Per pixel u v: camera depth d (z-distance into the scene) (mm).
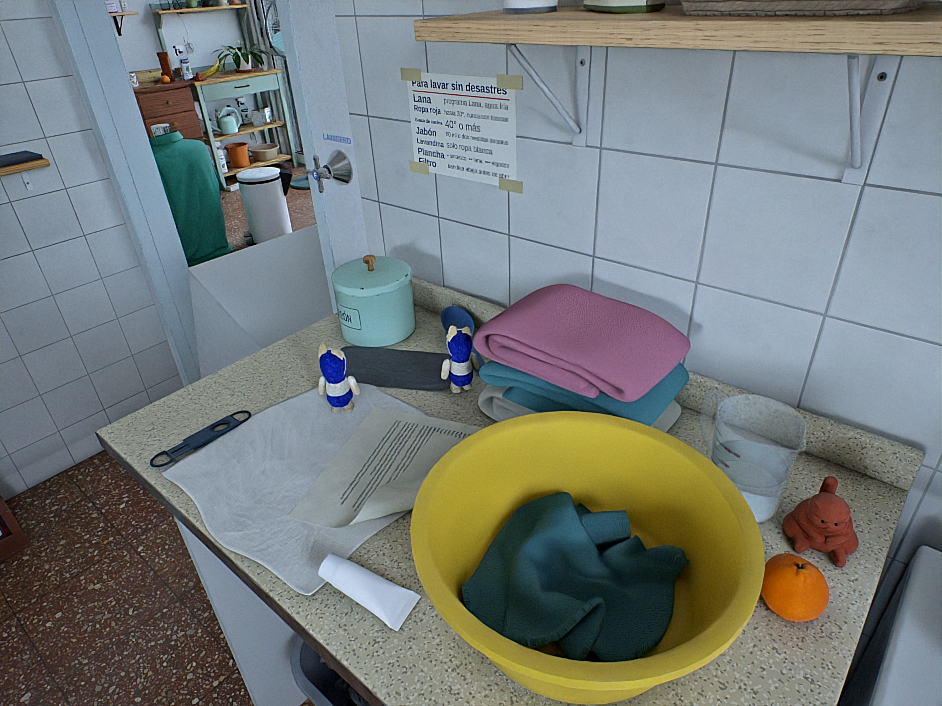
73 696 1433
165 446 817
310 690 1155
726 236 728
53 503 1981
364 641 563
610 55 726
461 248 1032
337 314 1117
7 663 1512
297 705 1382
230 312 1385
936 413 661
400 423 833
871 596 579
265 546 662
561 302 790
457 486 609
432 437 803
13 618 1621
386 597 586
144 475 771
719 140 686
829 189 636
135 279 2098
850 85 484
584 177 819
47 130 1775
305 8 1029
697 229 748
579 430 655
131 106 1852
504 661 433
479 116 888
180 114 4542
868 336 673
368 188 1124
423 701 514
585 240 862
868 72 573
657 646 540
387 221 1129
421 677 532
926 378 653
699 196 729
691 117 696
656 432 629
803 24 425
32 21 1672
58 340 1973
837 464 729
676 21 478
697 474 585
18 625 1602
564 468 670
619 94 739
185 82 4495
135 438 835
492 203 944
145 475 771
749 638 548
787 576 546
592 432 653
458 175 963
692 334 815
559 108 736
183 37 4787
